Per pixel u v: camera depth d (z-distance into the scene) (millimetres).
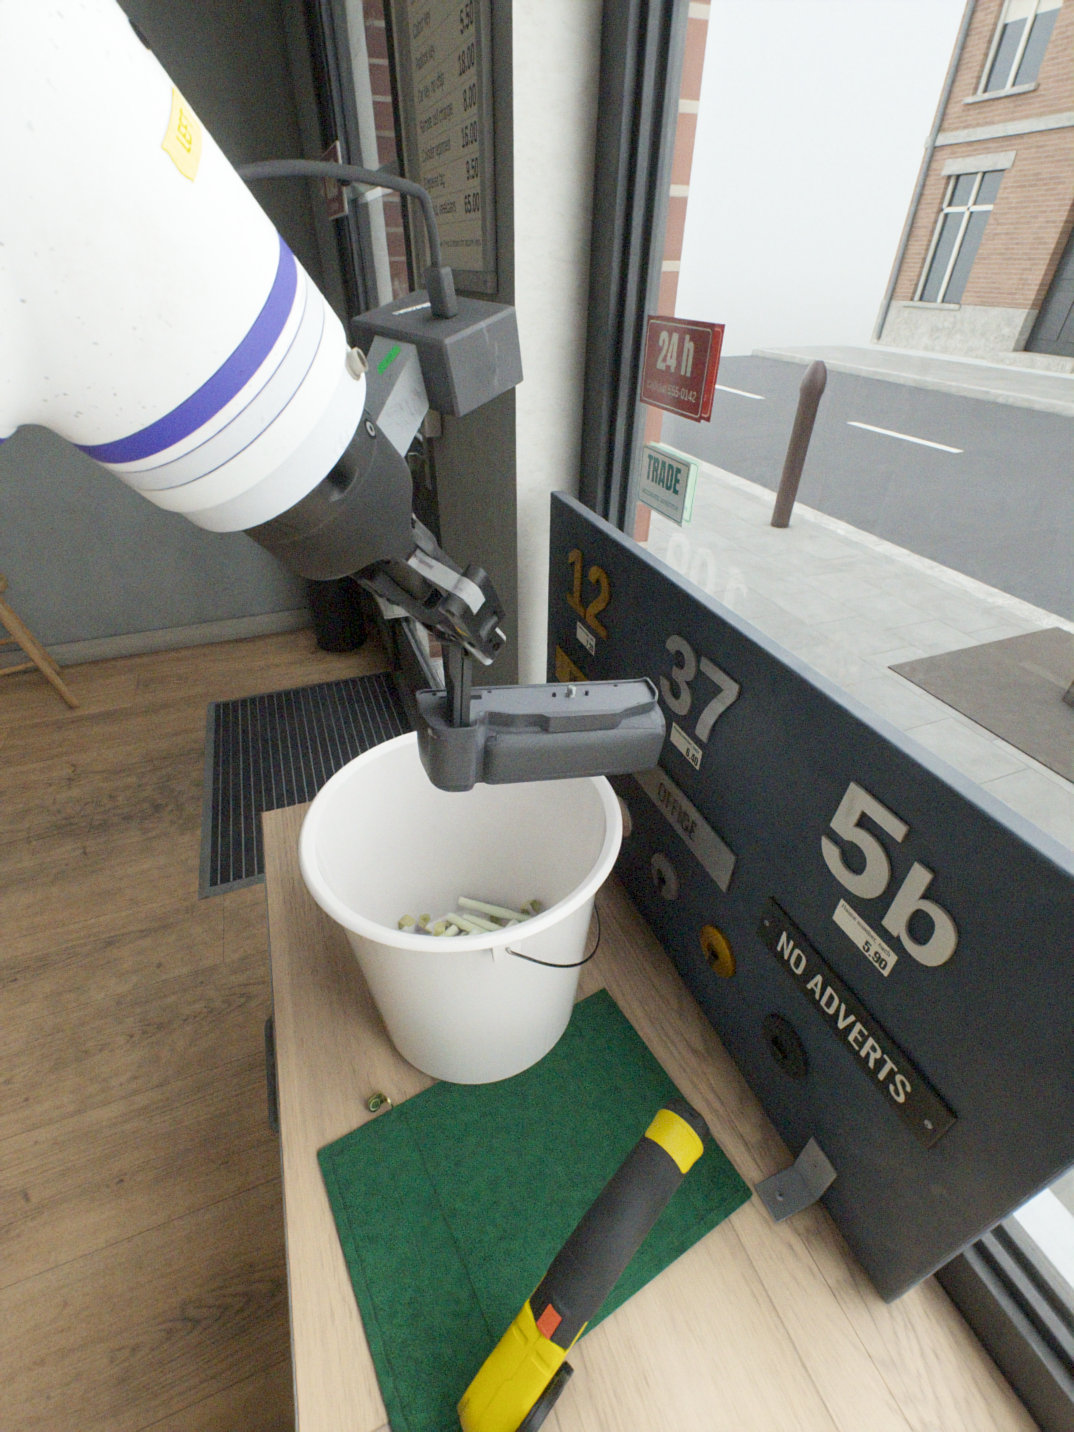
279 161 232
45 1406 888
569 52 581
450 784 432
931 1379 465
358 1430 441
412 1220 534
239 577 2540
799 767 456
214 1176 1112
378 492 266
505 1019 546
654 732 457
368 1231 528
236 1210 1073
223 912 1558
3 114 135
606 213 633
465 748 416
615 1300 494
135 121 154
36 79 136
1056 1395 428
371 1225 531
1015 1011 336
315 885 488
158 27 1684
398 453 285
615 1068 636
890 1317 492
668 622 581
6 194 142
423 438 1238
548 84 588
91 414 187
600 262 662
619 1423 445
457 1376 459
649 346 654
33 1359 926
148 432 194
